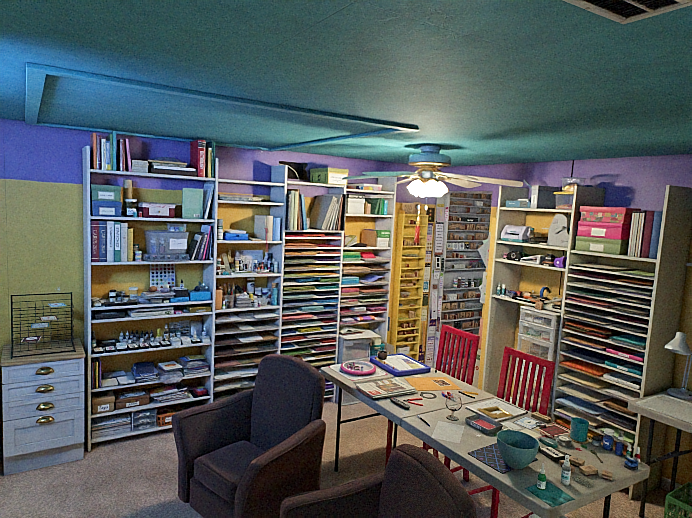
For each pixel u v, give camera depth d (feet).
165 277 13.377
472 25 4.029
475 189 16.494
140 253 12.202
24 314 11.656
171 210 12.526
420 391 10.376
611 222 11.640
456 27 4.089
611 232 11.612
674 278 11.077
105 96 7.873
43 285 12.007
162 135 12.641
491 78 5.599
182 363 13.644
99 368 12.049
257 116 8.944
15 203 11.518
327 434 13.551
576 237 12.326
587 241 12.095
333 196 14.587
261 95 7.124
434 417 9.133
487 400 10.088
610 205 12.723
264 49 4.944
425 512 6.898
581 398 12.222
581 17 3.779
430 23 4.027
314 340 15.297
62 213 12.023
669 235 10.735
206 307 13.217
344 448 12.830
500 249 14.436
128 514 9.831
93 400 12.054
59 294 12.205
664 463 11.798
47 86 7.373
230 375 13.783
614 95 6.142
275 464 8.270
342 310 15.715
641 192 12.091
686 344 10.347
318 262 14.776
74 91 7.622
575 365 12.459
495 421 8.887
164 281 13.372
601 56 4.673
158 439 12.837
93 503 10.130
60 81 6.975
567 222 12.735
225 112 8.709
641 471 7.649
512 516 10.387
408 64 5.203
